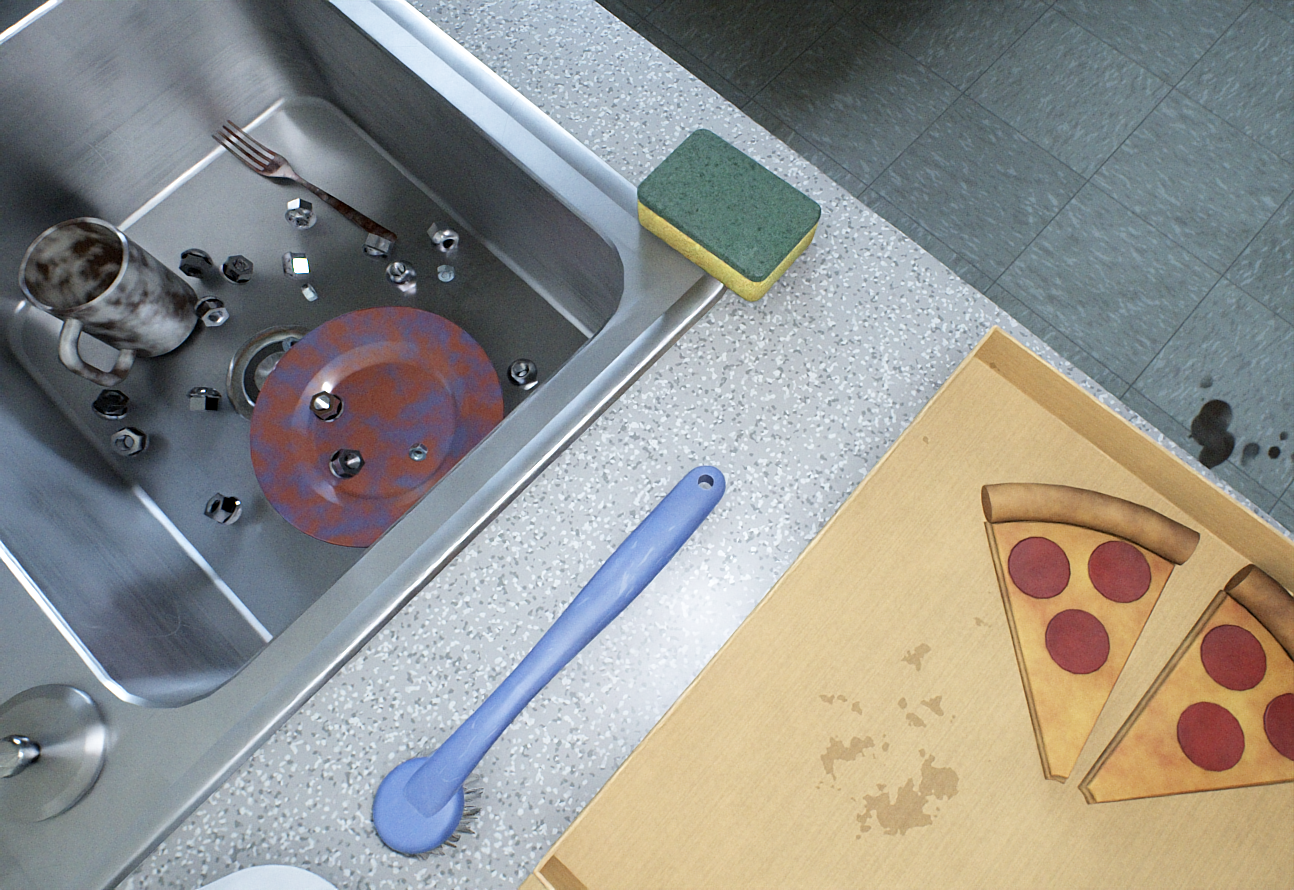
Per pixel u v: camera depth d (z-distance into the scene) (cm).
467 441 62.2
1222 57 162.1
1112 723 40.6
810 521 44.2
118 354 66.5
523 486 44.9
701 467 44.1
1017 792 39.8
